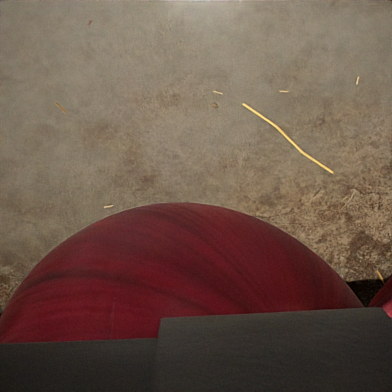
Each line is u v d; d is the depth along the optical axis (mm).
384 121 1515
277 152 1541
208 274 159
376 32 1420
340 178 1577
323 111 1499
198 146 1528
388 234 1652
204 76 1453
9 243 1628
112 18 1388
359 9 1396
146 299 153
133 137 1513
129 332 149
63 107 1474
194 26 1402
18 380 53
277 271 167
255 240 171
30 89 1452
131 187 1570
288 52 1434
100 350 57
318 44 1428
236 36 1415
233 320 58
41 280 161
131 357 55
